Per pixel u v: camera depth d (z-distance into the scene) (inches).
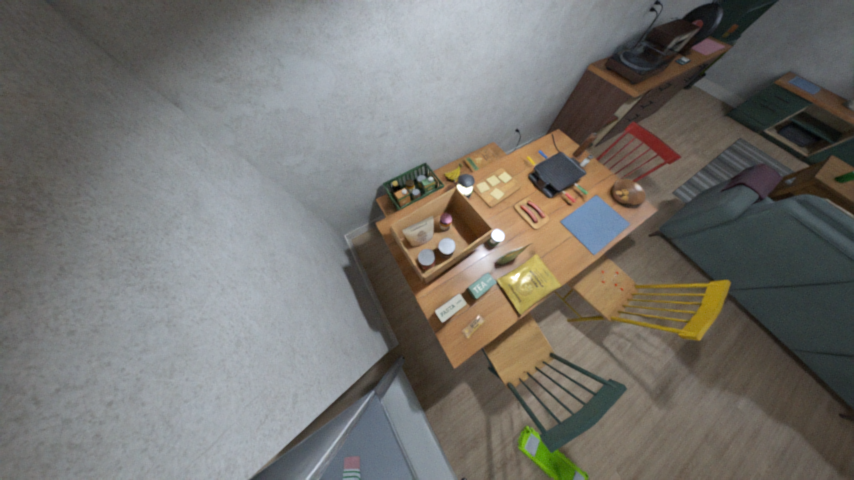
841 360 43.96
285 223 33.93
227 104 25.30
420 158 56.69
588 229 40.93
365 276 63.33
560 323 60.09
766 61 90.10
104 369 8.82
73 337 8.40
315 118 32.93
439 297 35.53
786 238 43.61
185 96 22.51
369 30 27.29
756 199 51.97
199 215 18.56
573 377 54.29
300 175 40.08
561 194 44.82
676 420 49.94
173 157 18.92
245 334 16.82
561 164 43.49
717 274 58.17
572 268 37.67
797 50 82.06
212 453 10.86
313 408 19.23
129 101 17.06
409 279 36.88
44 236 8.94
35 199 9.16
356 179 49.70
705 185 81.88
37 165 9.73
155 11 16.94
